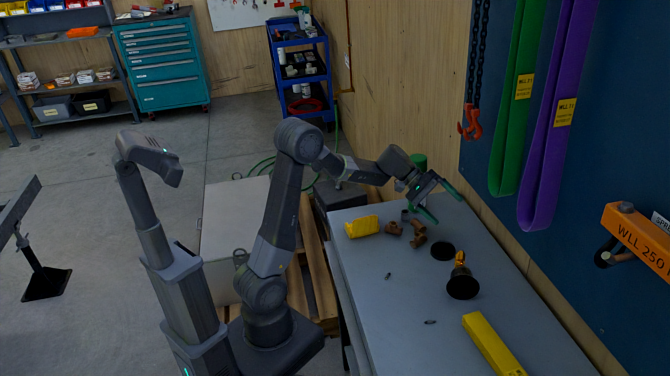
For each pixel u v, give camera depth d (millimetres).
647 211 861
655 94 800
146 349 2376
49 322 2583
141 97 4619
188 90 4671
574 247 1100
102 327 2523
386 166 1404
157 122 4812
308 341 1369
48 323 2577
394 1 2165
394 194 2793
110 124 4862
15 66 4702
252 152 4096
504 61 1268
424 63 1915
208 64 5056
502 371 1071
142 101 4642
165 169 866
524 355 1140
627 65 850
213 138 4393
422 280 1380
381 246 1523
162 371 2257
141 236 964
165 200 3548
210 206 2586
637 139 856
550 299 1270
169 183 867
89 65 4830
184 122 4760
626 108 869
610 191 948
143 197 928
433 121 1927
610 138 923
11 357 2398
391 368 1138
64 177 3974
